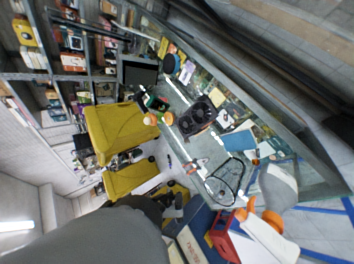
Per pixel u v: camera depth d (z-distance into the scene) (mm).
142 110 726
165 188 2359
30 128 1771
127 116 1582
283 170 273
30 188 2820
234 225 510
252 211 184
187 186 2199
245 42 873
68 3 840
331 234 811
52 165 2823
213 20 793
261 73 963
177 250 1085
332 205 785
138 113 1733
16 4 758
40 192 3140
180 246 1093
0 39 953
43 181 3138
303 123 604
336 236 789
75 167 3559
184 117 478
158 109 543
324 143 766
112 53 1323
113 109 1526
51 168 2893
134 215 76
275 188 226
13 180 2310
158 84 613
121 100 2171
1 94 1010
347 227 737
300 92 808
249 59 1005
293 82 762
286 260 135
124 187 2395
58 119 1561
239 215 175
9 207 1981
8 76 910
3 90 996
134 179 2573
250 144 309
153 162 3038
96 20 1255
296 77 707
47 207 3022
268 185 234
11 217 1949
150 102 483
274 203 203
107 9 1043
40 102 1574
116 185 2323
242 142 325
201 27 1274
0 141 1634
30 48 941
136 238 55
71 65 1164
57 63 1354
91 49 1448
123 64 450
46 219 2874
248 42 856
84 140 2464
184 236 1187
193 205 1652
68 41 1048
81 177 4350
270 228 163
